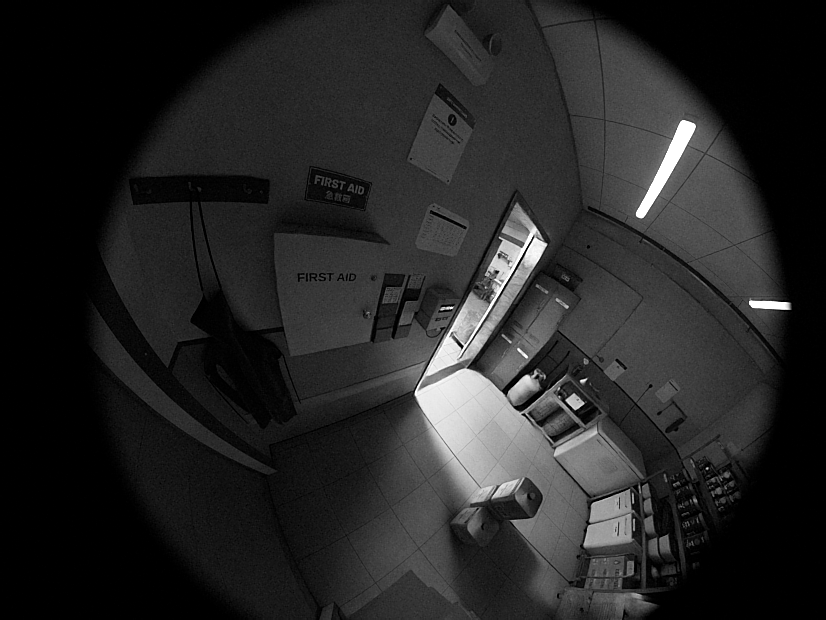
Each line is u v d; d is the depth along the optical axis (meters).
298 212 0.364
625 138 0.432
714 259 0.458
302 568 0.410
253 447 0.613
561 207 1.280
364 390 1.220
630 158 0.529
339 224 0.467
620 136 0.446
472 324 2.805
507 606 0.437
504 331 2.382
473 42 0.170
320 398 0.943
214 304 0.271
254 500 0.470
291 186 0.307
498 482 1.393
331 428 1.280
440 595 0.340
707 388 0.715
